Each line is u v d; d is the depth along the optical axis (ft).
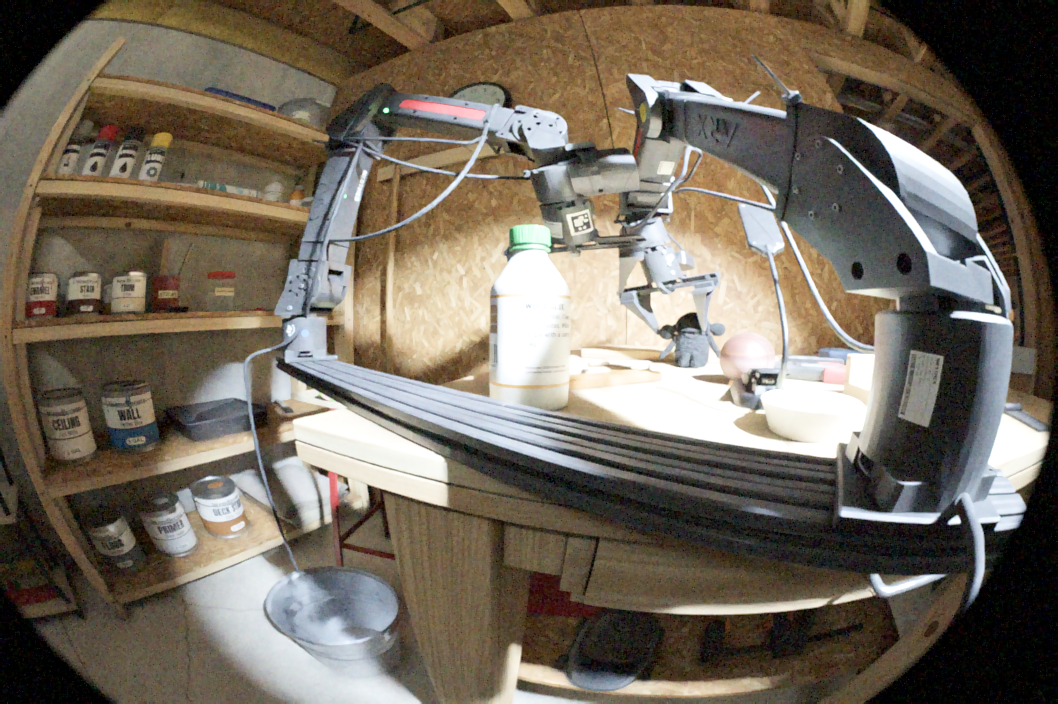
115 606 0.990
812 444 0.510
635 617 1.332
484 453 0.537
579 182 1.164
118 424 1.874
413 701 1.274
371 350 4.196
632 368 1.727
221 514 2.687
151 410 2.236
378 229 4.025
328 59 4.060
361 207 4.126
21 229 0.724
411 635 2.106
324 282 1.412
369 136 1.354
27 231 1.085
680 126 0.692
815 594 0.373
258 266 4.021
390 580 2.930
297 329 1.424
